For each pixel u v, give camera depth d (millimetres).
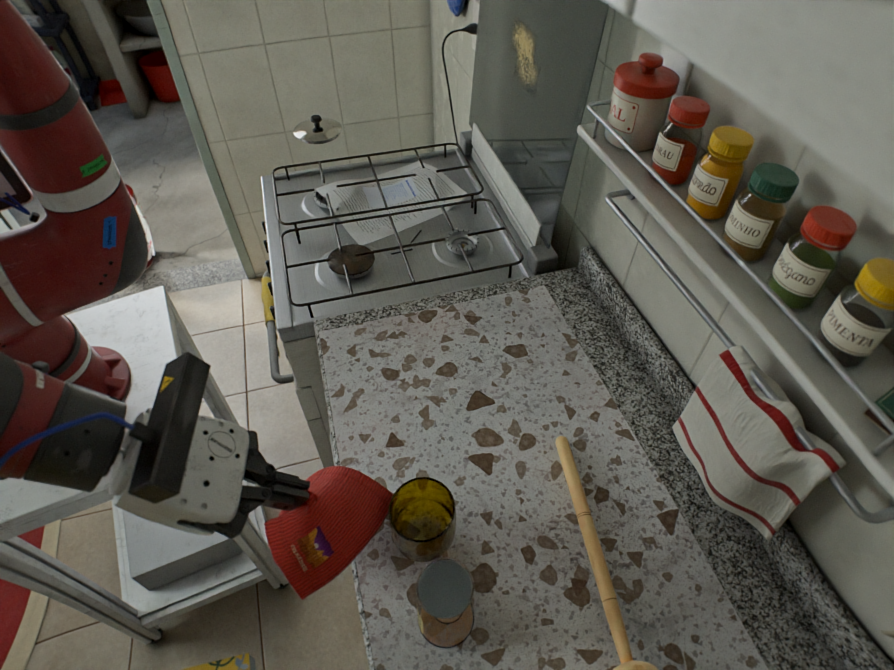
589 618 621
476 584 647
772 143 560
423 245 1125
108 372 1005
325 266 1073
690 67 655
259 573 1353
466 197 1243
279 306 989
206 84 1697
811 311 507
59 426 382
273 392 1893
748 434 585
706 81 634
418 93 1922
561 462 741
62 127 609
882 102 167
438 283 1047
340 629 1392
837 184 495
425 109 1972
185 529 484
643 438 783
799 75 193
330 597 1445
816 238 452
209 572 1341
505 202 1173
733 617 618
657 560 665
